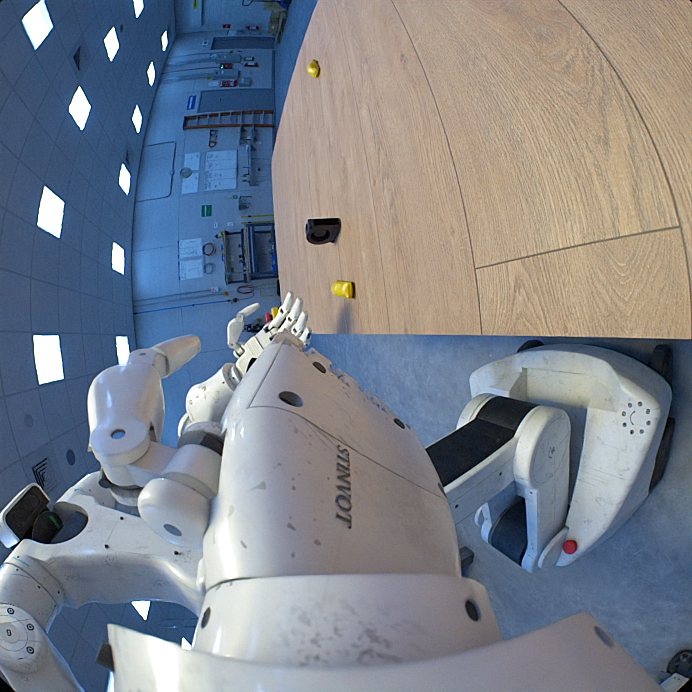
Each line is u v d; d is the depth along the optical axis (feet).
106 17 4.095
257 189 19.572
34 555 0.444
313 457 0.171
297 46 11.093
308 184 1.891
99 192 10.670
